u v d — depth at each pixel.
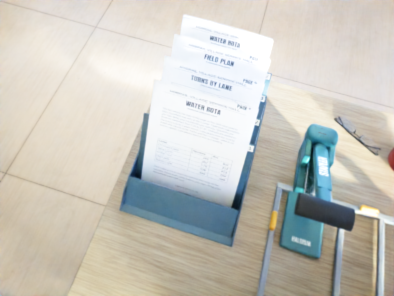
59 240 1.647
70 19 2.366
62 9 2.409
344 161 1.131
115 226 0.988
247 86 0.941
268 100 1.236
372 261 0.978
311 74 2.240
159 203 0.987
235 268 0.949
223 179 0.990
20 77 2.103
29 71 2.129
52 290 1.540
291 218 1.010
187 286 0.920
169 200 0.975
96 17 2.389
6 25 2.307
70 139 1.914
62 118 1.978
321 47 2.364
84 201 1.747
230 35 1.025
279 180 1.085
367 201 1.067
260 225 1.012
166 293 0.909
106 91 2.087
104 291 0.903
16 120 1.955
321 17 2.512
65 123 1.963
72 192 1.766
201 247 0.972
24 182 1.779
